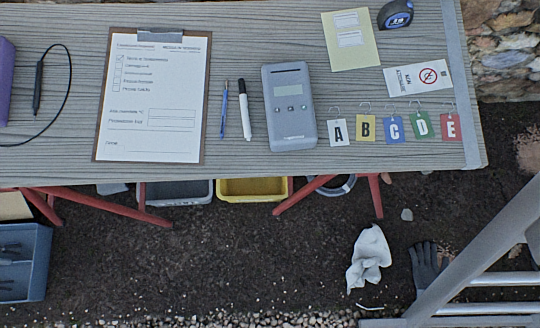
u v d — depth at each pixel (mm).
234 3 1055
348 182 1693
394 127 969
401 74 1005
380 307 1587
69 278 1604
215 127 967
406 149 957
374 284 1606
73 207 1674
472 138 965
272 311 1586
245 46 1024
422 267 1614
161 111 972
